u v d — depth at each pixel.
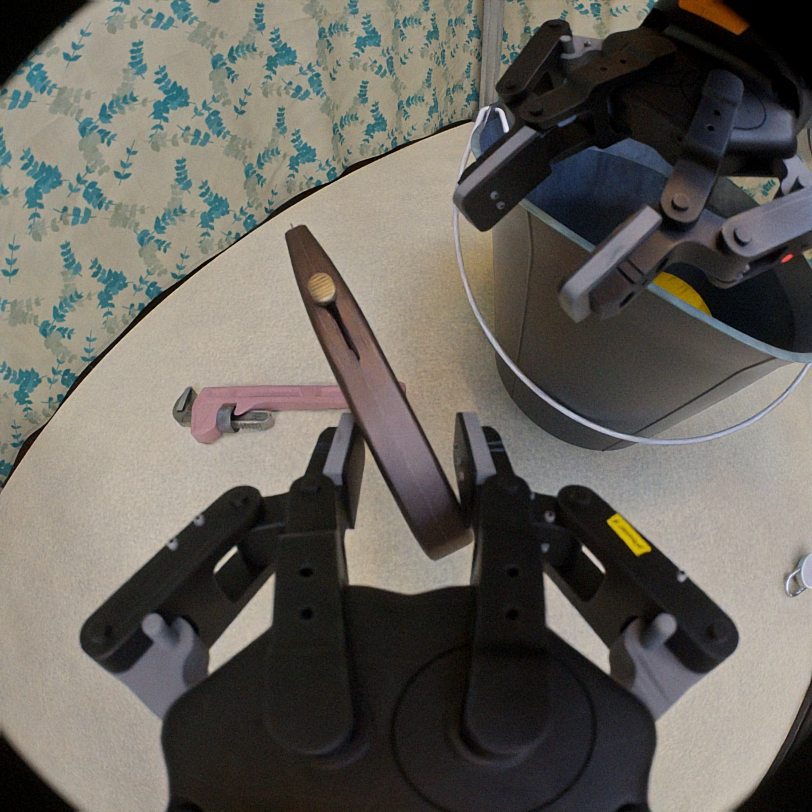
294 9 0.304
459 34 0.567
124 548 0.304
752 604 0.238
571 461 0.338
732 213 0.232
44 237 0.269
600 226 0.355
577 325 0.200
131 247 0.404
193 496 0.334
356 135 0.615
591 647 0.252
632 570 0.061
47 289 0.313
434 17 0.470
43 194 0.234
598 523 0.074
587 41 0.079
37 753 0.136
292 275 0.484
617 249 0.077
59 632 0.244
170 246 0.455
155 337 0.446
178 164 0.374
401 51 0.509
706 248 0.068
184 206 0.429
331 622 0.051
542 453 0.344
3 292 0.252
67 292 0.343
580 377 0.238
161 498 0.332
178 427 0.373
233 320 0.448
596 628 0.070
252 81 0.370
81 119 0.217
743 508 0.293
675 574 0.058
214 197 0.457
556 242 0.162
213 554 0.068
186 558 0.065
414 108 0.655
